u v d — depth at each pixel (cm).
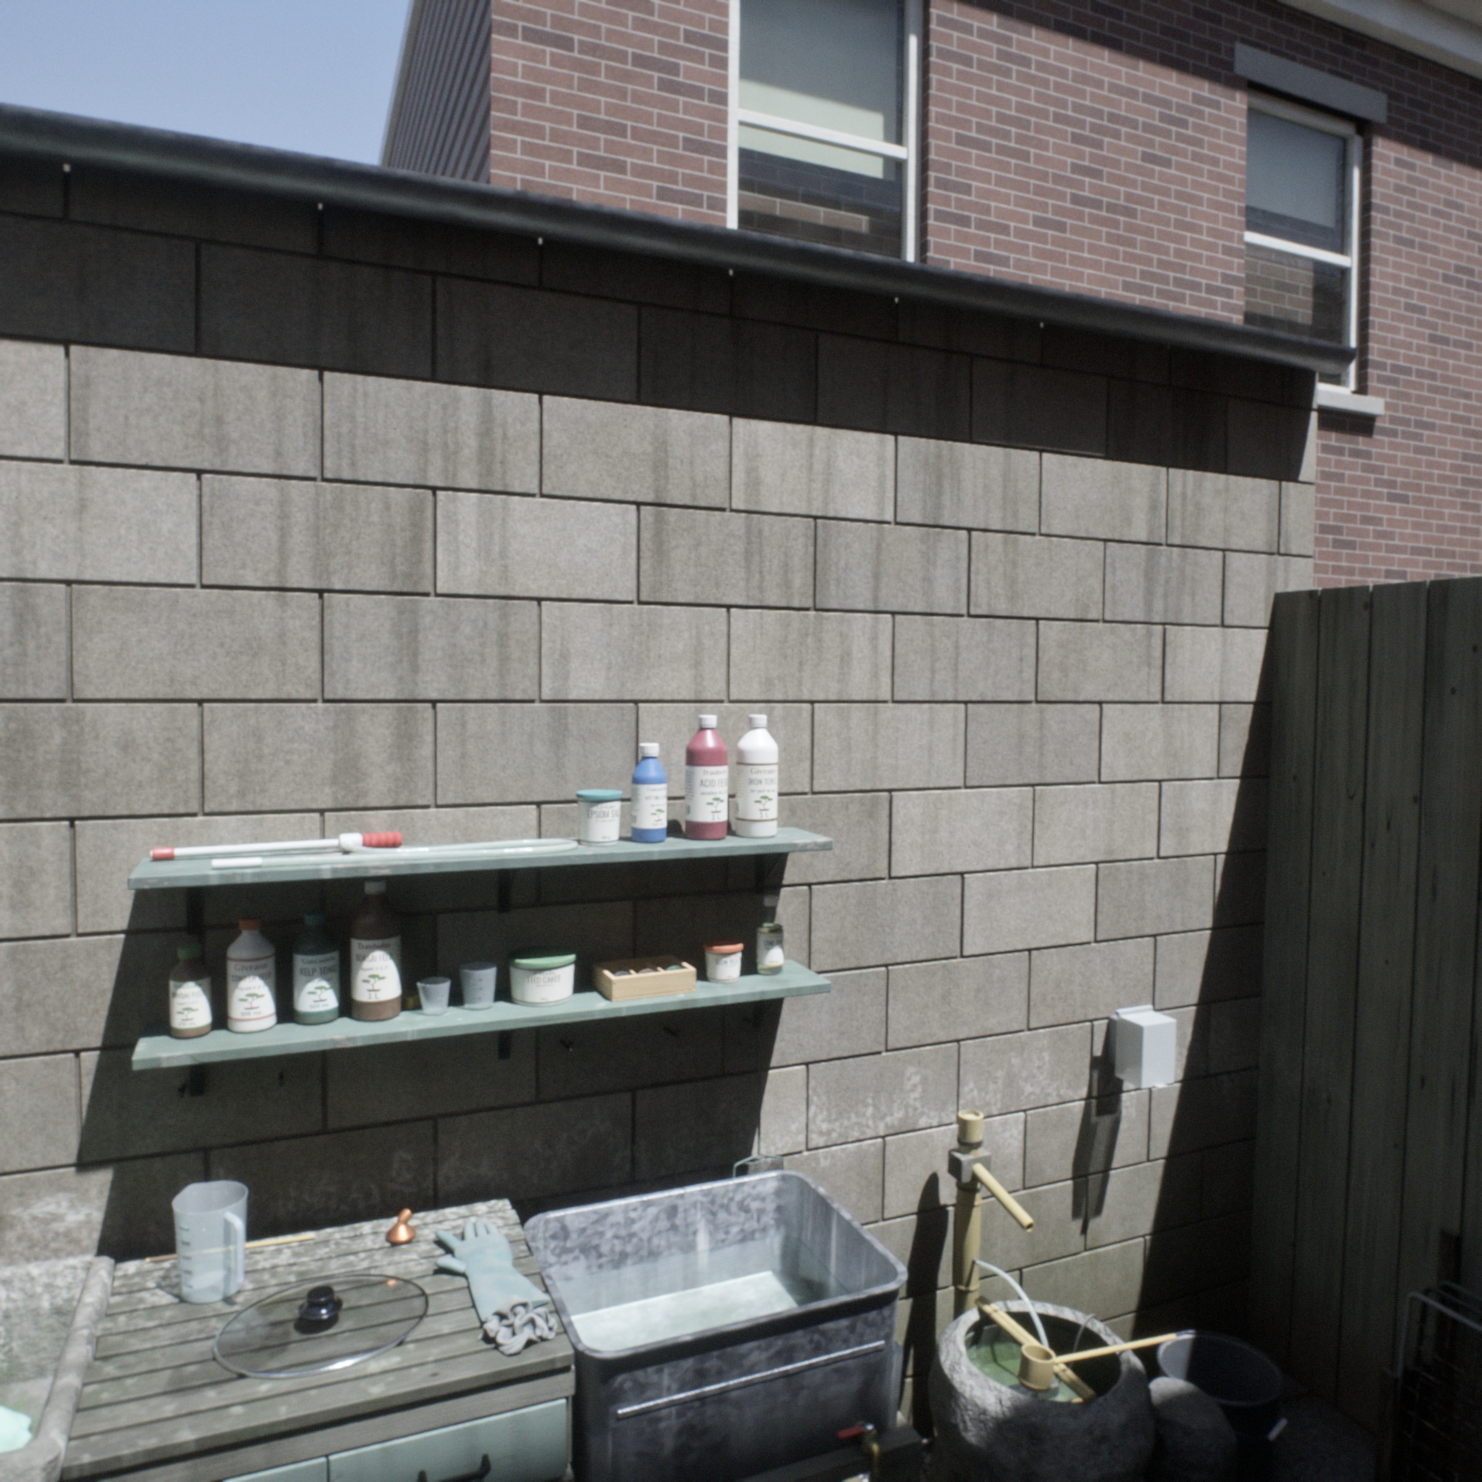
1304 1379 278.7
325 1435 146.8
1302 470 290.0
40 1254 181.0
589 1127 218.7
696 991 209.6
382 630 198.7
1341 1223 269.1
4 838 176.4
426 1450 152.2
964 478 247.3
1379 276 613.9
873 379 236.8
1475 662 238.1
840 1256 209.0
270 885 193.2
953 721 249.1
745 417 226.0
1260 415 283.1
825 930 238.2
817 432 232.2
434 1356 158.1
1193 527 275.5
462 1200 209.2
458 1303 171.7
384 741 199.8
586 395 211.8
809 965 237.6
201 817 188.6
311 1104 197.4
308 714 194.4
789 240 214.7
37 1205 180.5
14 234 173.2
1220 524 279.1
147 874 169.3
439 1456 153.0
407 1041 203.8
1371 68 605.1
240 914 191.4
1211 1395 261.3
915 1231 250.9
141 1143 186.5
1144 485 268.5
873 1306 183.8
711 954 215.2
